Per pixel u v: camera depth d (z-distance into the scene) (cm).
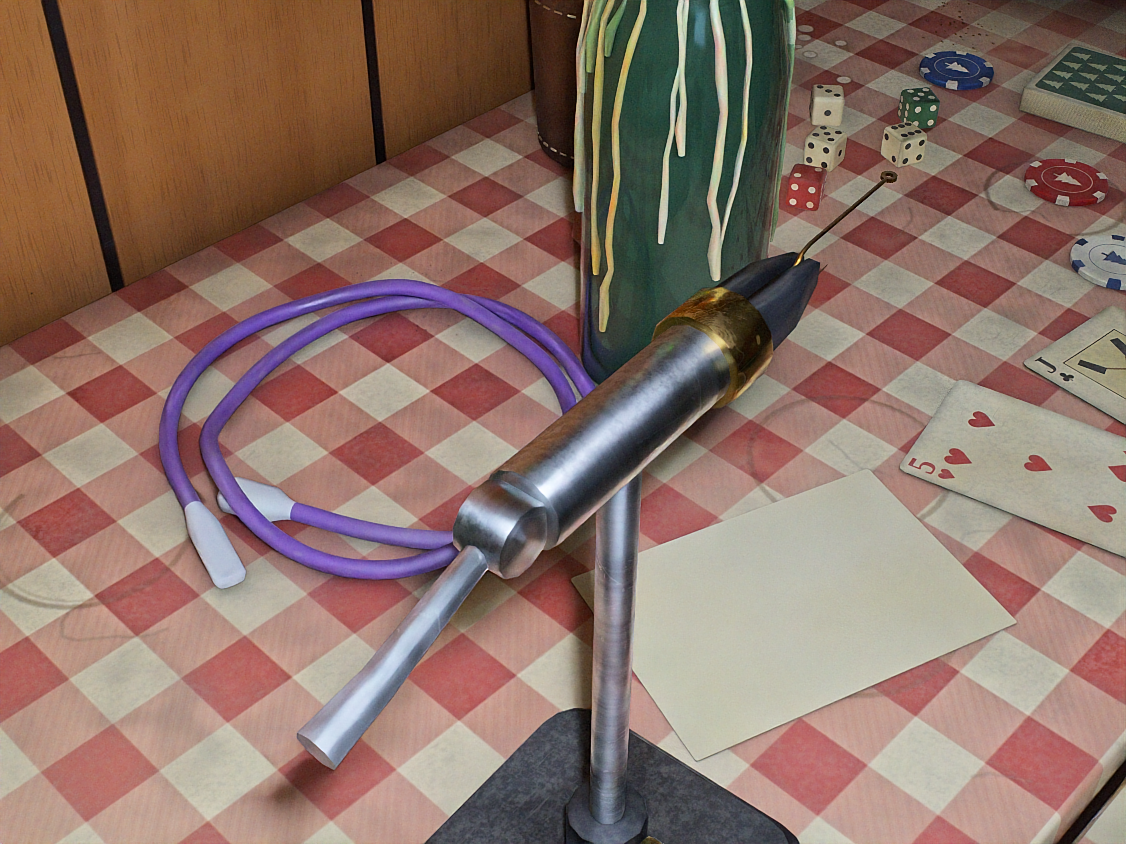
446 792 44.0
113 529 52.3
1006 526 52.7
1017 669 47.7
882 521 52.7
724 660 47.8
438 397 57.9
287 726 45.8
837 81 77.9
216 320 61.7
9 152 57.6
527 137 73.3
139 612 49.3
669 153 49.5
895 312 62.4
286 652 48.1
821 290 63.6
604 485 28.4
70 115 58.9
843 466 55.0
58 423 56.6
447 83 73.8
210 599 49.8
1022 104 75.3
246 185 67.3
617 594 32.7
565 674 47.4
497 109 75.4
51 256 61.3
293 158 68.6
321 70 67.3
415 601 49.8
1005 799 43.9
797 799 43.9
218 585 49.5
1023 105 75.3
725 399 31.6
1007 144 73.1
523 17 75.6
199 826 43.0
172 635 48.6
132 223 63.6
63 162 59.6
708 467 54.9
